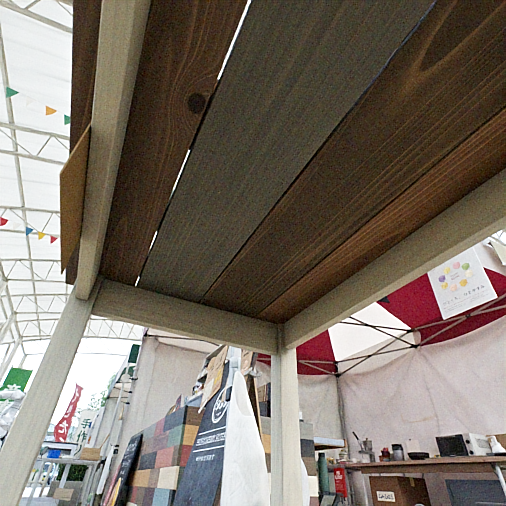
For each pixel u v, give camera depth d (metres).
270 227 0.401
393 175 0.328
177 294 0.548
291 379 0.564
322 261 0.455
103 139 0.251
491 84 0.253
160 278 0.509
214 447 1.176
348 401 4.709
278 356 0.585
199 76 0.257
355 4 0.216
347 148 0.305
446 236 0.351
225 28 0.230
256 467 0.712
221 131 0.296
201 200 0.368
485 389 3.154
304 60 0.244
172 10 0.222
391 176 0.329
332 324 0.505
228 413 1.009
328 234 0.407
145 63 0.251
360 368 4.770
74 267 0.494
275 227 0.400
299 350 4.943
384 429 3.991
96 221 0.331
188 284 0.520
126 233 0.422
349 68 0.248
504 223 0.308
